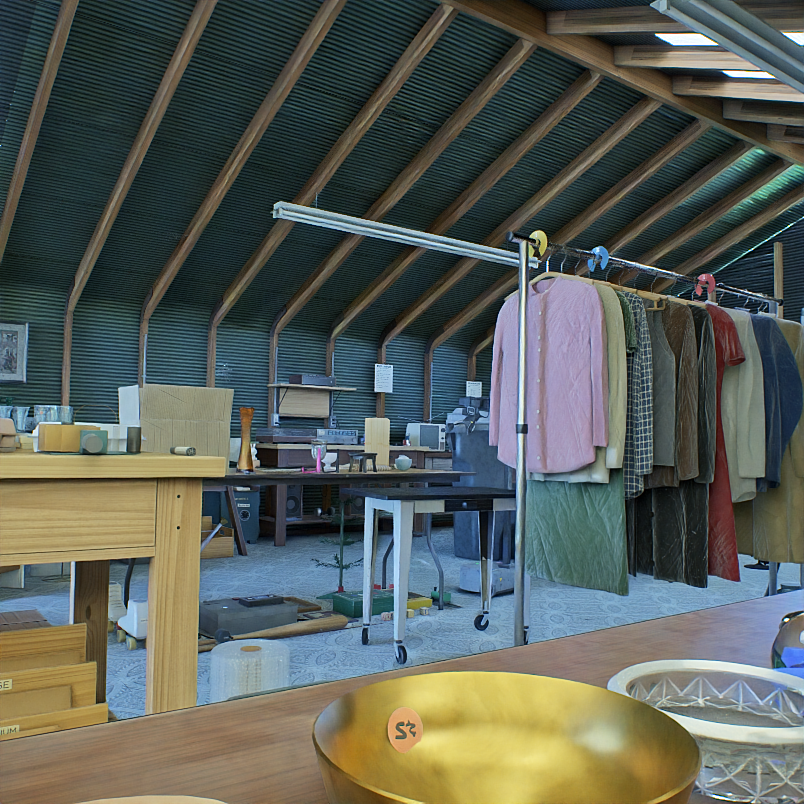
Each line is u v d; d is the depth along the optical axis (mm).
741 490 2735
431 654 3230
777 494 2903
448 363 8469
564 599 4441
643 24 3842
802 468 2873
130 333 6452
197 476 1434
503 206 6229
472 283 7337
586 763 319
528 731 338
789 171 6594
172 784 338
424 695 341
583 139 5620
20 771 346
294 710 437
